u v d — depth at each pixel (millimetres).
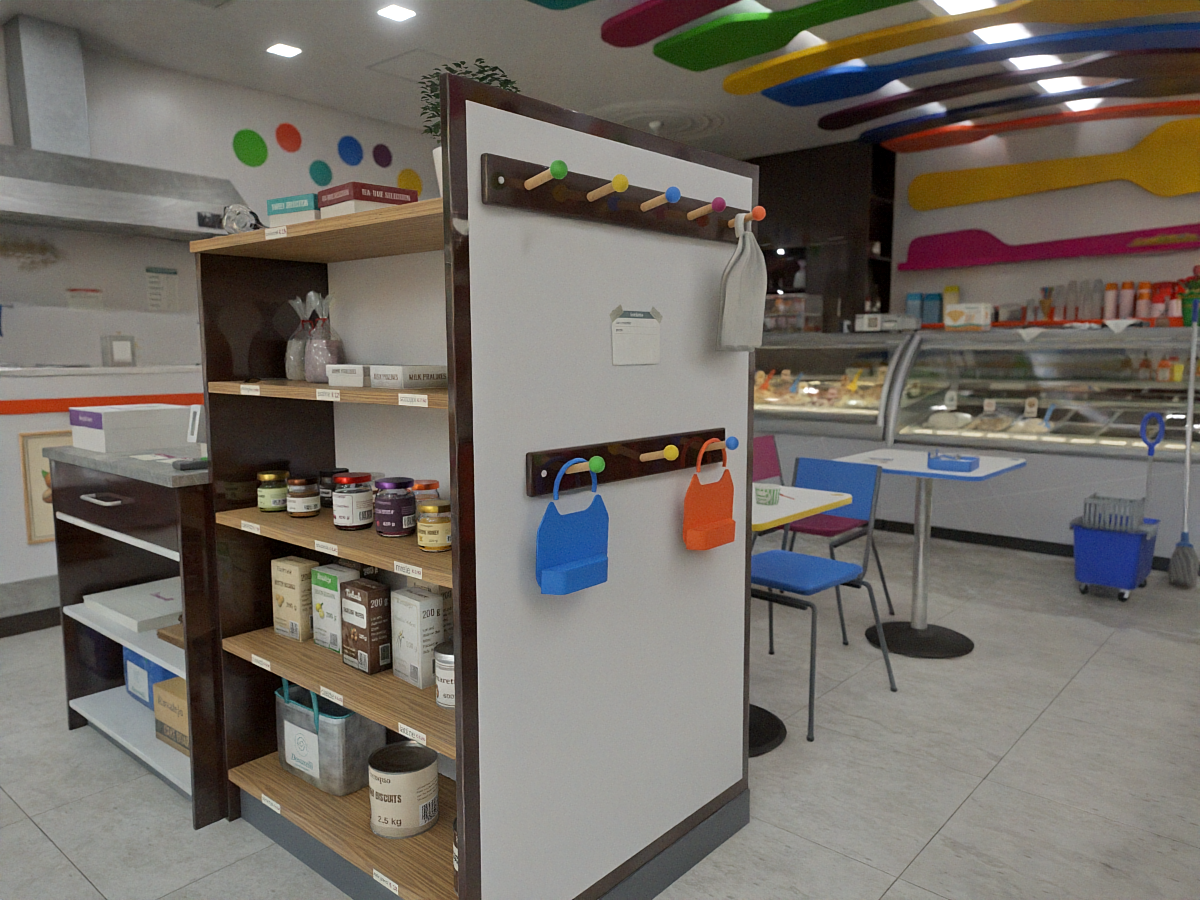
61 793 2370
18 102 5346
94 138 5834
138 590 2757
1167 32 4803
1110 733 2706
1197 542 4468
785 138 8174
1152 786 2389
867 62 5785
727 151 8691
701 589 1951
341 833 1901
